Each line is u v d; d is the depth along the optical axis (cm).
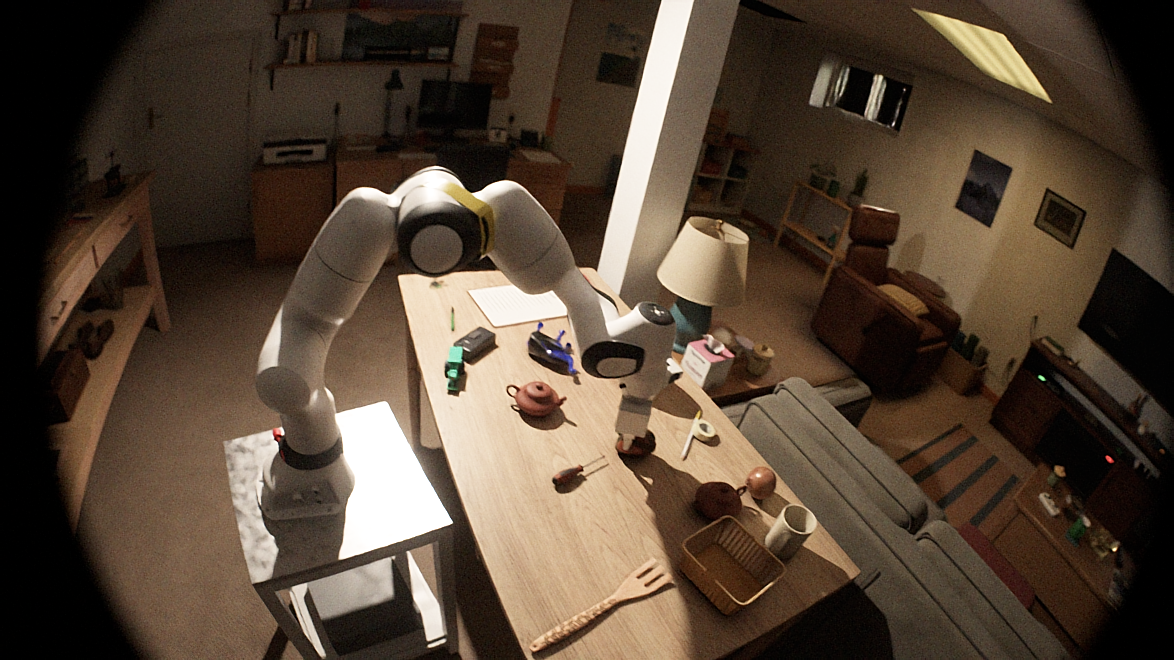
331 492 84.1
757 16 451.8
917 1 181.5
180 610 100.3
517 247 71.4
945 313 315.8
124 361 146.8
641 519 99.5
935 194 373.5
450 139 325.7
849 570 95.2
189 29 198.8
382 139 307.6
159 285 190.3
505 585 79.9
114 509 114.1
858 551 104.0
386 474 97.1
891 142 404.7
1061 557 144.5
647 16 438.8
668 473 112.3
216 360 200.0
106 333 143.2
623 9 424.9
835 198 451.9
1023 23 128.5
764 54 518.5
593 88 463.2
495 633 137.7
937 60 297.4
